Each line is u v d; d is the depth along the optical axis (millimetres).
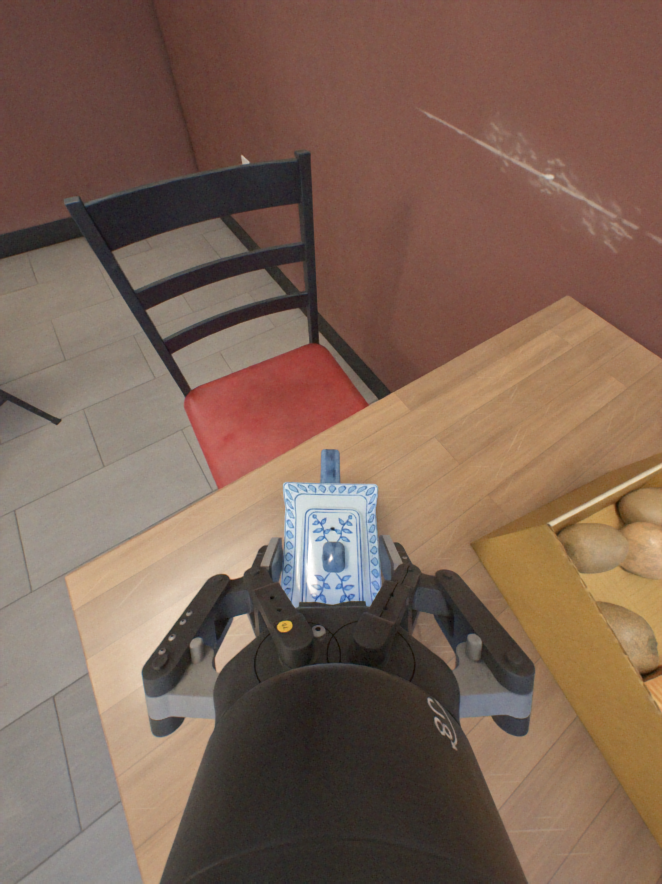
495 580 269
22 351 1320
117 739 217
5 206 1465
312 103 801
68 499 1035
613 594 263
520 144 482
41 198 1510
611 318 491
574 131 426
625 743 198
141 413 1199
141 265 1612
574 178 449
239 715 69
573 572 189
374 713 62
